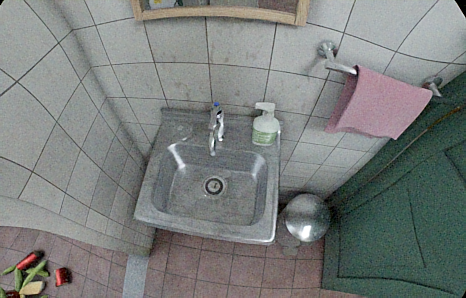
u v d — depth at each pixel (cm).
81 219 57.7
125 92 64.4
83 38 43.9
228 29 42.0
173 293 111.1
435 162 45.0
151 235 124.6
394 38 32.8
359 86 37.3
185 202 71.2
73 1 34.5
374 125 46.9
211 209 70.1
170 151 69.3
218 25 41.4
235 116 67.1
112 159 77.3
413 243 49.2
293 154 83.9
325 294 108.0
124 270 116.2
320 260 120.4
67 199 50.7
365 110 43.4
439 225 41.8
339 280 91.3
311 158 84.5
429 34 30.5
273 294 111.1
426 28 29.8
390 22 30.4
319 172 94.2
